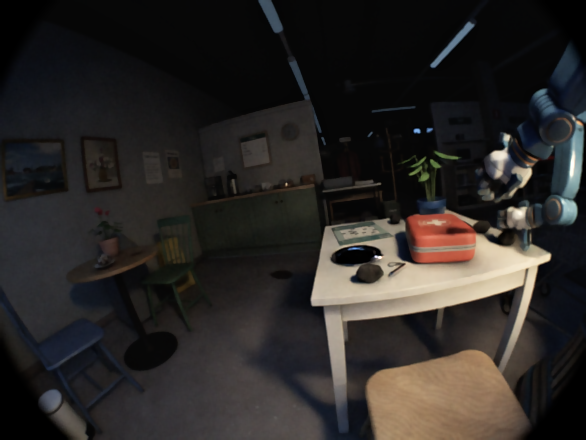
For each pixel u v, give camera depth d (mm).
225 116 4560
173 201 2765
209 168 3560
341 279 530
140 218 2156
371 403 393
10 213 740
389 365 902
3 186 674
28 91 779
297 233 2867
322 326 1354
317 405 756
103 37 1434
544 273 1044
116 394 733
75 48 1134
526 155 231
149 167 2356
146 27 1890
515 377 505
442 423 275
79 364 881
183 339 1327
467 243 440
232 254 3177
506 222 430
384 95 6145
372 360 968
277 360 1092
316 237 2821
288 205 2822
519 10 1427
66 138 1254
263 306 1722
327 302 460
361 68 3966
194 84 3381
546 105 162
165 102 2652
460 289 430
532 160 227
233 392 868
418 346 968
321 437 587
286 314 1564
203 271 2716
